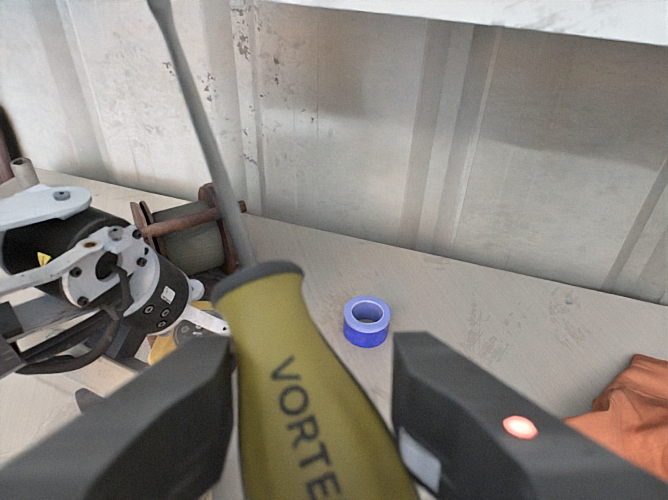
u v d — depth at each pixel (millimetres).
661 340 556
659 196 610
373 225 740
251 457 100
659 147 549
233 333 115
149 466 81
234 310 114
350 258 657
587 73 529
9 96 822
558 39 523
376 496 93
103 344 290
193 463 93
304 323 114
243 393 108
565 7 221
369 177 694
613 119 552
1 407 451
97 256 256
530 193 631
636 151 559
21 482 66
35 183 707
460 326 562
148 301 307
